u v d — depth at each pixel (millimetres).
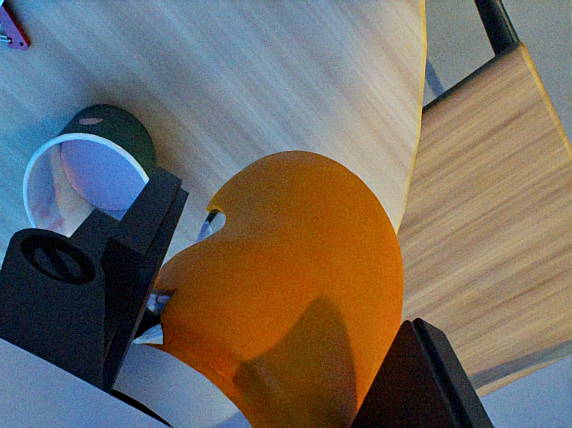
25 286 66
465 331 808
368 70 349
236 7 338
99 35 353
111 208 403
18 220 424
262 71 355
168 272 134
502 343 812
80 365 60
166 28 348
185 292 123
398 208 392
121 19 348
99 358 62
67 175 393
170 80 363
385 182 383
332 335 130
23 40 354
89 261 78
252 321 118
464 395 96
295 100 362
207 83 362
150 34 350
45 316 63
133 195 397
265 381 113
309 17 337
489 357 826
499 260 749
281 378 114
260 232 148
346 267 153
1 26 356
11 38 355
